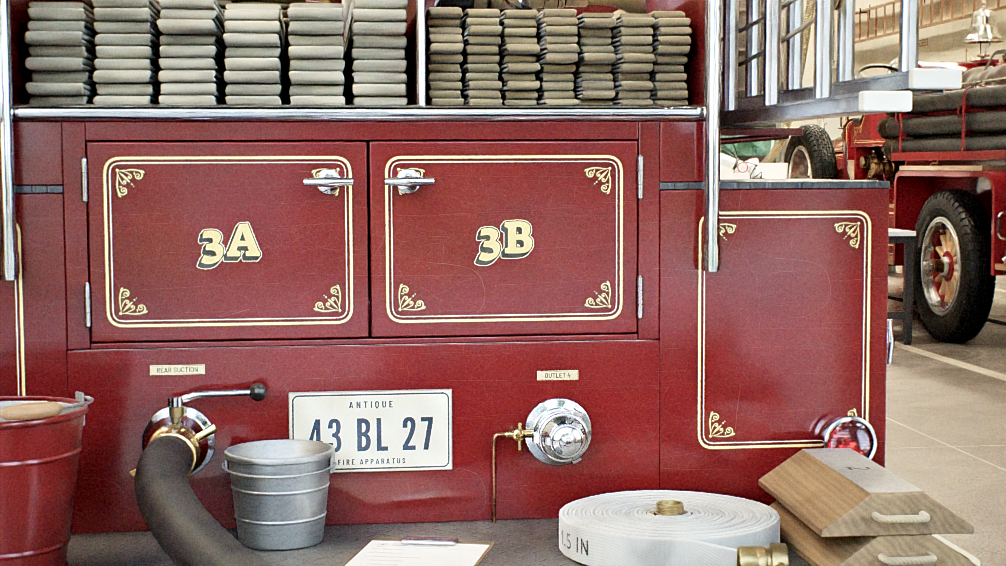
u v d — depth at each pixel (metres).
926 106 10.948
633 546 2.605
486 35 3.031
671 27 3.045
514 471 3.017
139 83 2.990
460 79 3.185
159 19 2.919
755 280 3.049
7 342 2.889
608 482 3.041
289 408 2.953
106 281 2.897
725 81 3.296
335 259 2.945
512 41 3.048
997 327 11.487
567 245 2.996
